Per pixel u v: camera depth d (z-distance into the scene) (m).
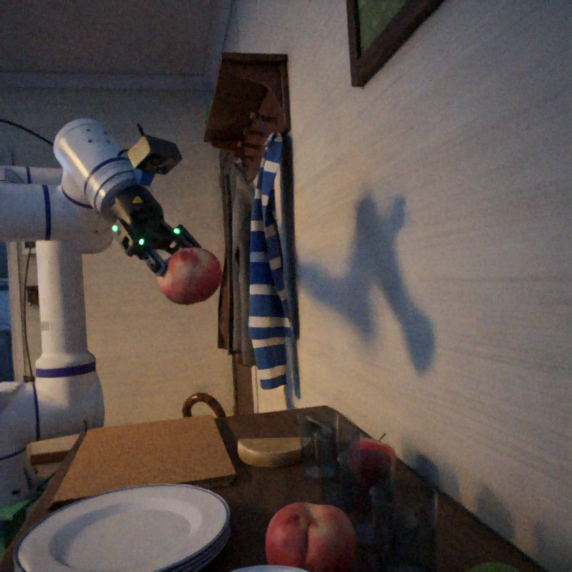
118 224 0.734
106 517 0.682
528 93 0.533
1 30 2.805
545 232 0.522
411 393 0.845
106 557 0.580
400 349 0.876
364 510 0.702
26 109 3.401
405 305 0.847
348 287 1.116
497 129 0.586
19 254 3.379
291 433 1.075
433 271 0.750
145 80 3.538
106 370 3.479
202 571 0.577
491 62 0.590
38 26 2.787
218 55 3.184
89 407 1.384
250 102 1.851
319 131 1.257
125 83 3.522
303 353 1.550
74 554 0.591
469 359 0.672
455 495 0.727
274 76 1.533
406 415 0.869
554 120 0.500
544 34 0.506
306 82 1.344
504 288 0.592
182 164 3.603
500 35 0.571
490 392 0.631
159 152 0.758
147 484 0.802
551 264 0.516
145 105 3.558
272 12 1.686
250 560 0.594
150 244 0.737
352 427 1.090
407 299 0.839
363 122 0.977
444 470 0.754
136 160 0.764
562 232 0.499
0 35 2.858
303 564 0.505
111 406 3.482
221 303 2.271
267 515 0.705
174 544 0.599
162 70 3.451
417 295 0.804
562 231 0.499
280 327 1.605
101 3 2.603
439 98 0.705
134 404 3.513
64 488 0.807
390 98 0.855
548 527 0.544
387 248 0.904
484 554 0.576
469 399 0.678
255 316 1.575
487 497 0.650
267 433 1.085
